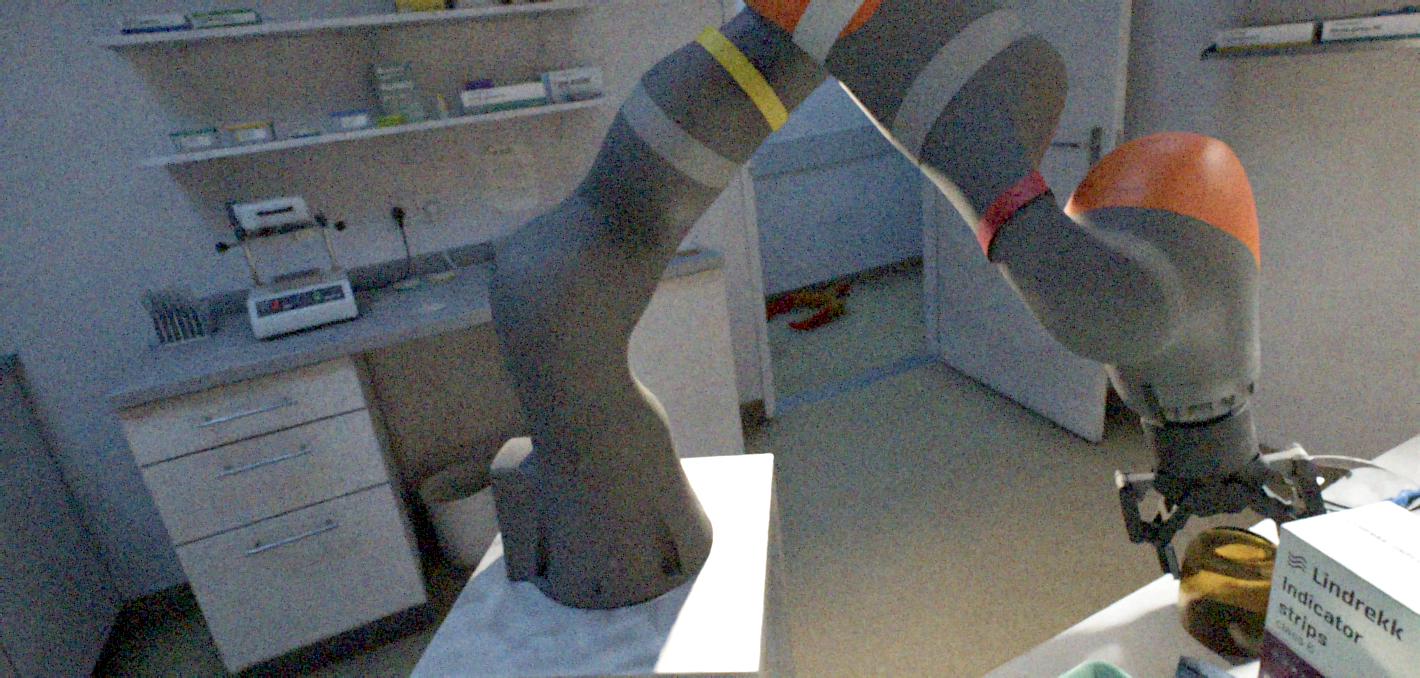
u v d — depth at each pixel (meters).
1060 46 2.397
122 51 1.904
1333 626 0.510
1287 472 0.585
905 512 2.396
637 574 0.867
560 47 2.393
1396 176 1.881
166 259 2.080
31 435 1.990
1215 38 2.185
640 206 0.780
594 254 0.774
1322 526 0.532
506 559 0.932
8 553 1.752
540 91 2.225
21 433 1.945
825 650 1.884
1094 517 2.263
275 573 1.870
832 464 2.725
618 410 0.822
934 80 0.571
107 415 2.114
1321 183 2.033
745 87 0.706
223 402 1.721
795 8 0.602
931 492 2.485
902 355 3.596
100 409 2.103
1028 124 0.542
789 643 1.237
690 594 0.874
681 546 0.898
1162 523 0.627
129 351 2.097
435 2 2.069
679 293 2.163
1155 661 0.623
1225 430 0.558
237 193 2.113
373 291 2.221
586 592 0.867
